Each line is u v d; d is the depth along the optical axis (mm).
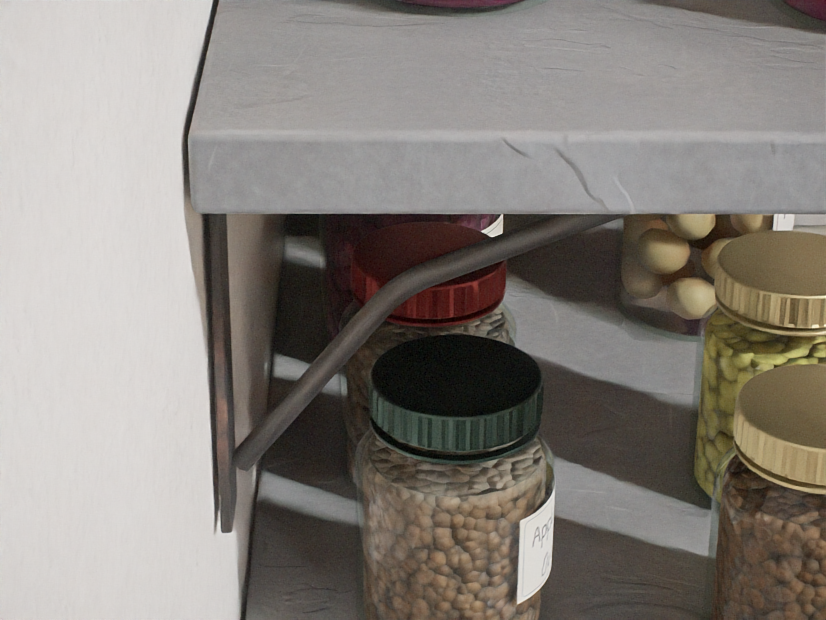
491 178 553
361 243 824
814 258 814
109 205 408
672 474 866
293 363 952
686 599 785
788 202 557
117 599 421
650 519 835
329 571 800
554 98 570
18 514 307
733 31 622
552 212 558
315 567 802
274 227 1021
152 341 484
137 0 454
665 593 788
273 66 591
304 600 783
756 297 792
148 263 476
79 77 368
